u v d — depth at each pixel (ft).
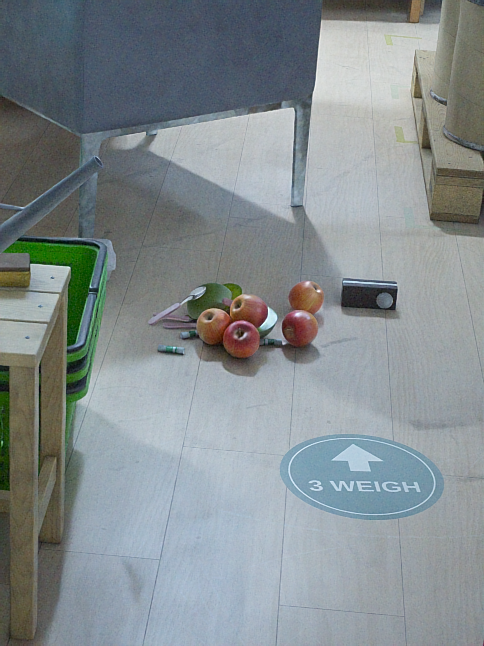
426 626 7.099
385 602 7.256
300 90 11.751
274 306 10.409
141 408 8.903
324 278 10.934
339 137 14.119
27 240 8.643
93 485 8.063
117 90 10.591
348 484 8.254
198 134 13.903
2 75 11.250
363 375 9.514
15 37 10.939
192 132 13.946
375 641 6.964
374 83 15.972
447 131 12.752
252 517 7.878
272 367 9.529
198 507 7.932
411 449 8.667
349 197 12.590
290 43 11.479
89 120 10.550
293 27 11.435
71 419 7.913
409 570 7.524
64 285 6.824
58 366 7.085
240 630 6.970
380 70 16.486
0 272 6.702
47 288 6.752
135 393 9.074
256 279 10.829
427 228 12.032
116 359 9.480
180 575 7.346
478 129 12.419
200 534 7.694
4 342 6.214
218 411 8.935
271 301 10.485
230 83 11.242
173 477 8.198
